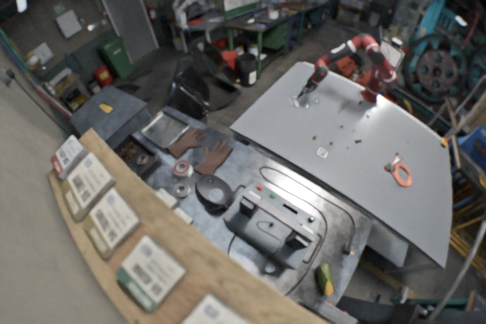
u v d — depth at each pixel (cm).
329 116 120.3
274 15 210.5
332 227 69.0
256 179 86.2
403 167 88.6
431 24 103.9
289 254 55.8
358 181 91.9
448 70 121.3
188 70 179.2
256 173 87.9
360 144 104.5
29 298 10.4
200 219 79.7
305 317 18.7
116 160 37.3
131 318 21.0
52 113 121.5
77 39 241.8
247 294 21.8
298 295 57.7
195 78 188.9
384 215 78.4
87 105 137.9
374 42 71.4
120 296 22.9
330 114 121.3
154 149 104.5
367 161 97.3
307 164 102.7
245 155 94.0
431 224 66.3
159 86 292.5
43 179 35.3
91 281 23.1
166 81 298.0
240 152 95.4
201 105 212.6
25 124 45.9
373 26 445.2
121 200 29.7
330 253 63.7
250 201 54.4
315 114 122.7
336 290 55.4
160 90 284.8
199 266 24.6
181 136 105.0
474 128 61.9
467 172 65.5
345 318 36.0
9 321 6.1
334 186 93.0
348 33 378.3
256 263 67.0
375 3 390.6
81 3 200.2
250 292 21.8
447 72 124.9
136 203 31.2
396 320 29.6
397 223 74.0
